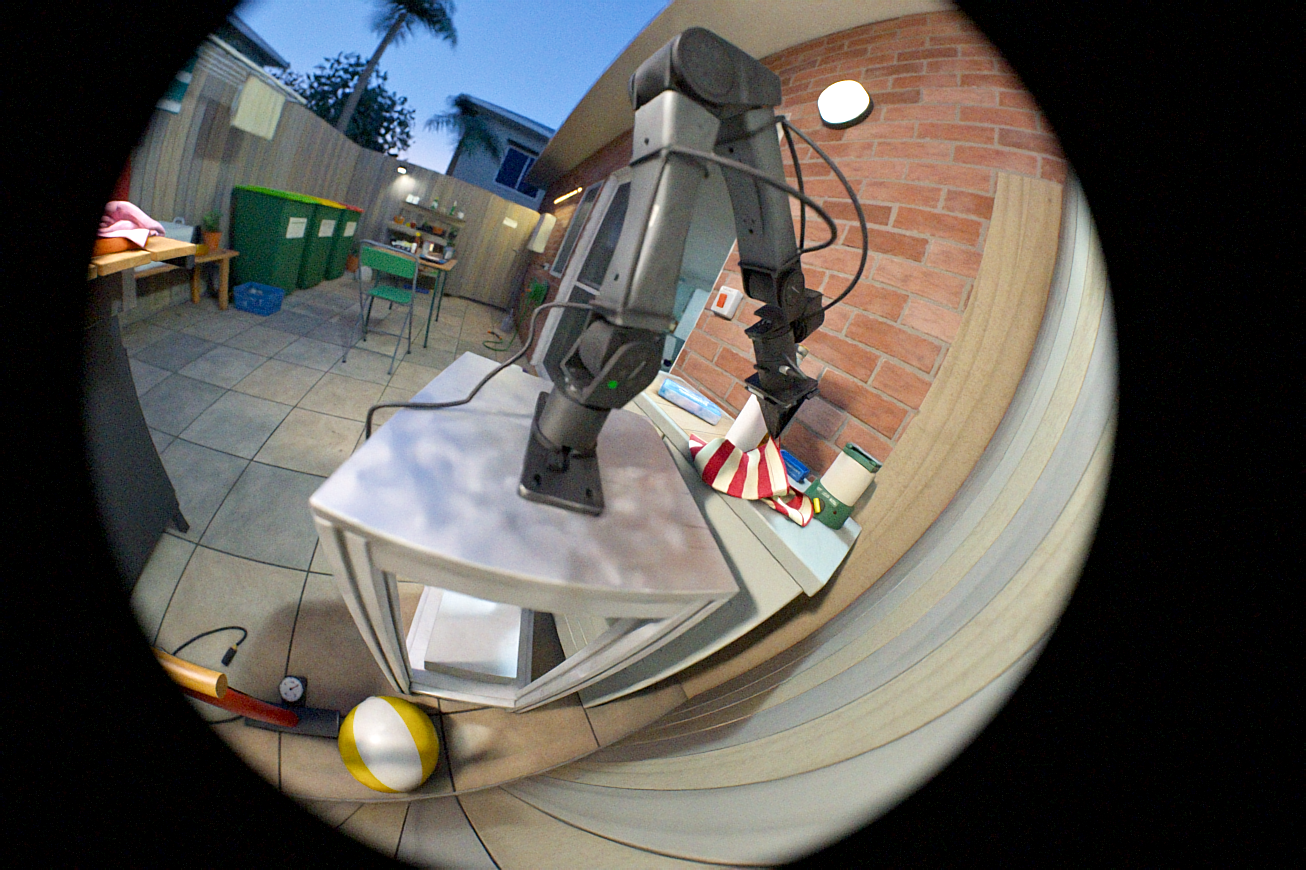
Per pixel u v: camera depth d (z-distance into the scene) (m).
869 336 0.508
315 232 1.730
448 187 3.296
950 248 0.332
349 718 0.212
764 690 0.292
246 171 0.959
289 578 0.434
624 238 0.226
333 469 0.825
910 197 0.405
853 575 0.410
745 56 0.129
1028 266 0.175
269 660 0.236
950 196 0.312
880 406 0.465
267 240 1.222
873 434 0.469
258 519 0.489
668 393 0.644
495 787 0.235
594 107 1.979
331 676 0.308
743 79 0.140
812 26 0.512
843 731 0.082
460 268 3.937
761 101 0.153
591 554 0.178
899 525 0.366
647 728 0.436
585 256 2.461
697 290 6.284
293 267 1.593
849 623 0.296
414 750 0.213
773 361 0.346
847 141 0.544
